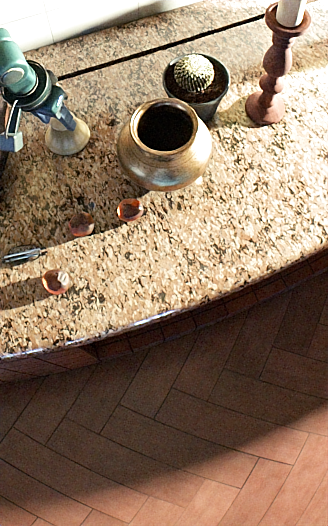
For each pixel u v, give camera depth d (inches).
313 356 40.91
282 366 41.08
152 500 30.80
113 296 22.24
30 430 39.73
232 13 37.65
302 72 31.69
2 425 40.37
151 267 23.20
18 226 26.32
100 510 30.46
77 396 42.83
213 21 37.28
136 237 24.75
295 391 38.10
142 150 24.47
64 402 42.37
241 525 25.52
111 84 33.91
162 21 38.21
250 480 30.44
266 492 28.52
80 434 38.89
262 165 26.78
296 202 24.38
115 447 37.10
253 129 28.91
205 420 38.03
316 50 33.01
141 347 44.33
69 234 25.51
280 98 29.93
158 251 23.87
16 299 22.74
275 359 42.02
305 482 28.04
